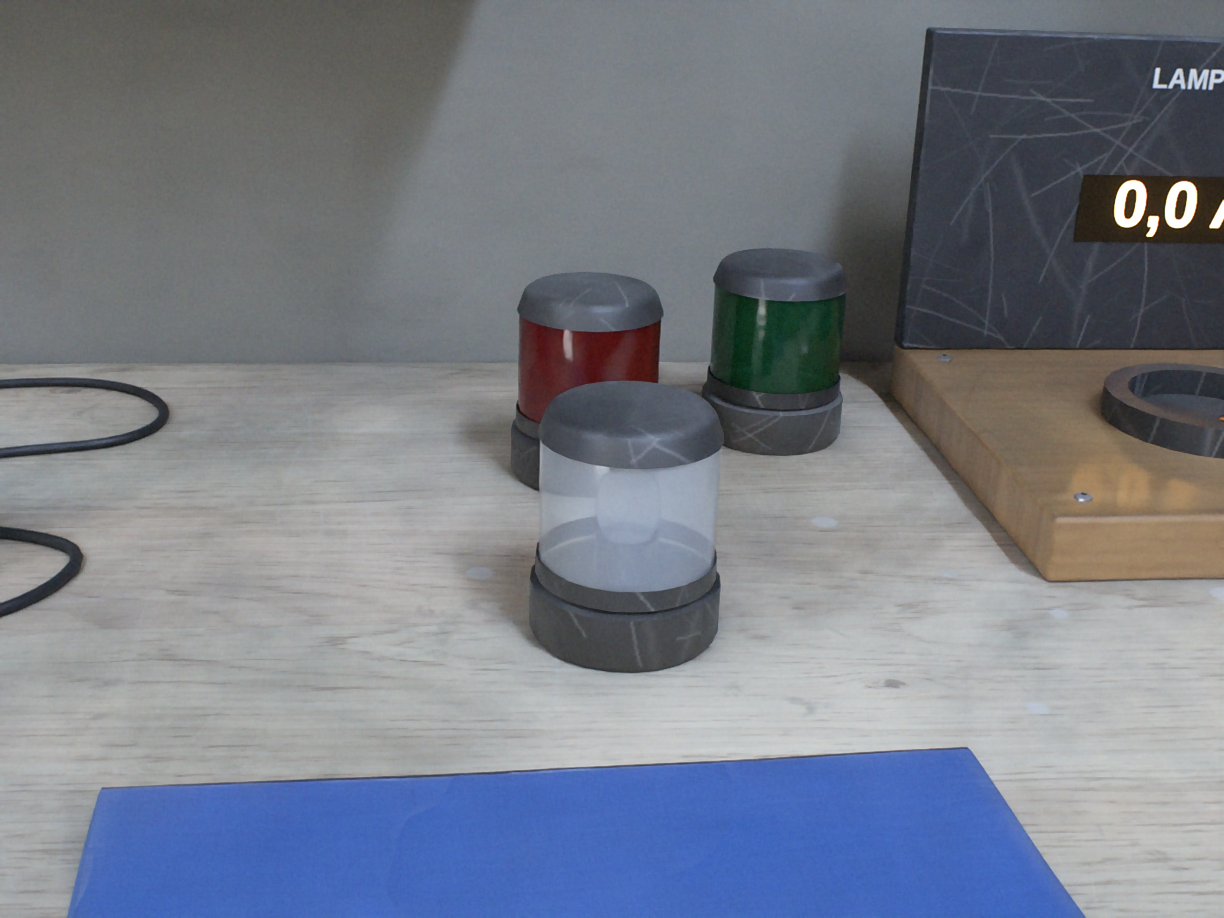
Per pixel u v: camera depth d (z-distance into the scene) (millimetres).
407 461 724
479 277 857
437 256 850
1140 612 599
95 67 792
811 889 425
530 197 843
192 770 475
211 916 404
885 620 586
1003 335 821
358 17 797
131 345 850
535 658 550
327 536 641
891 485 716
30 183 810
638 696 527
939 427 754
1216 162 797
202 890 414
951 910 417
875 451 757
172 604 579
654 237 859
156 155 812
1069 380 778
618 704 521
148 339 849
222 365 849
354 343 863
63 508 659
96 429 750
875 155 855
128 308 842
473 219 844
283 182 825
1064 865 443
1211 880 438
